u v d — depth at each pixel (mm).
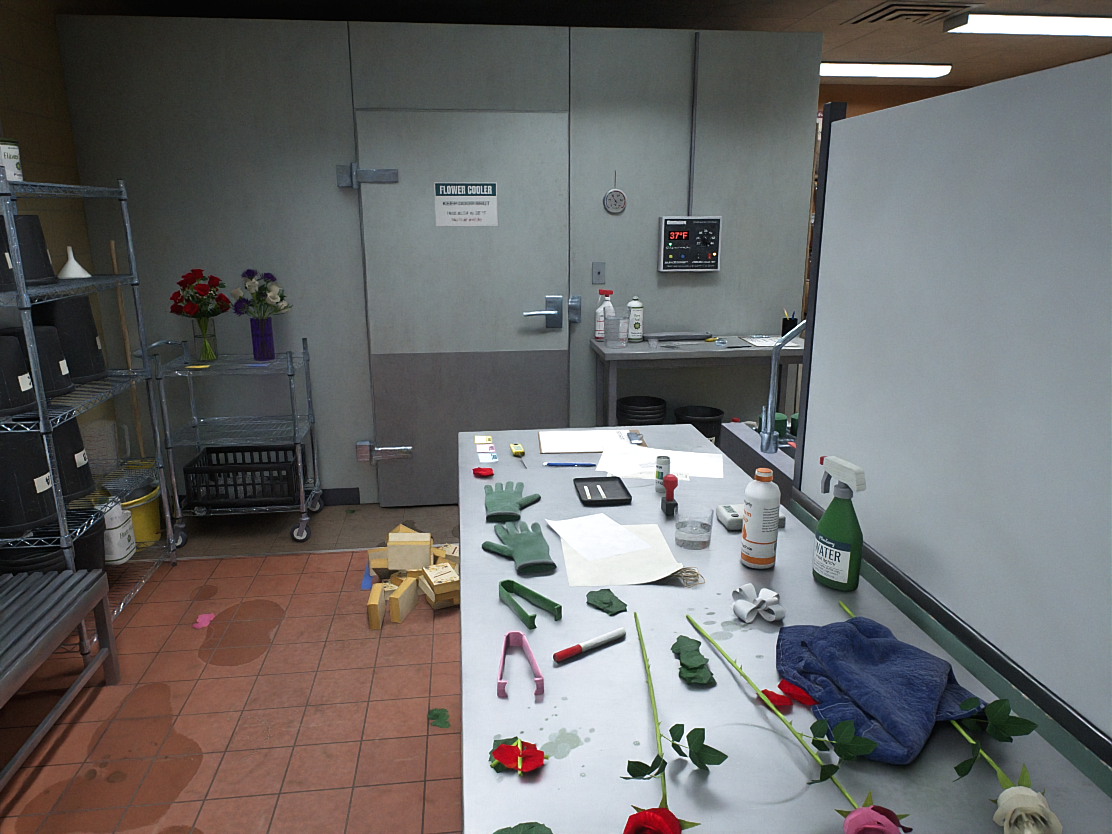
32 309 2984
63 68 3603
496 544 1556
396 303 3958
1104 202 945
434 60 3782
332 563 3576
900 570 1424
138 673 2722
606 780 927
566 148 3864
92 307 3822
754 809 881
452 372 4080
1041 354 1056
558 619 1294
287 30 3673
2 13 3137
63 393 2838
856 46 5503
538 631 1259
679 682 1121
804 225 4208
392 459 4162
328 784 2188
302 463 4013
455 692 2607
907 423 1380
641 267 4161
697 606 1337
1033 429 1076
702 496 1857
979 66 6273
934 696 1010
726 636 1242
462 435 2377
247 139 3772
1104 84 939
